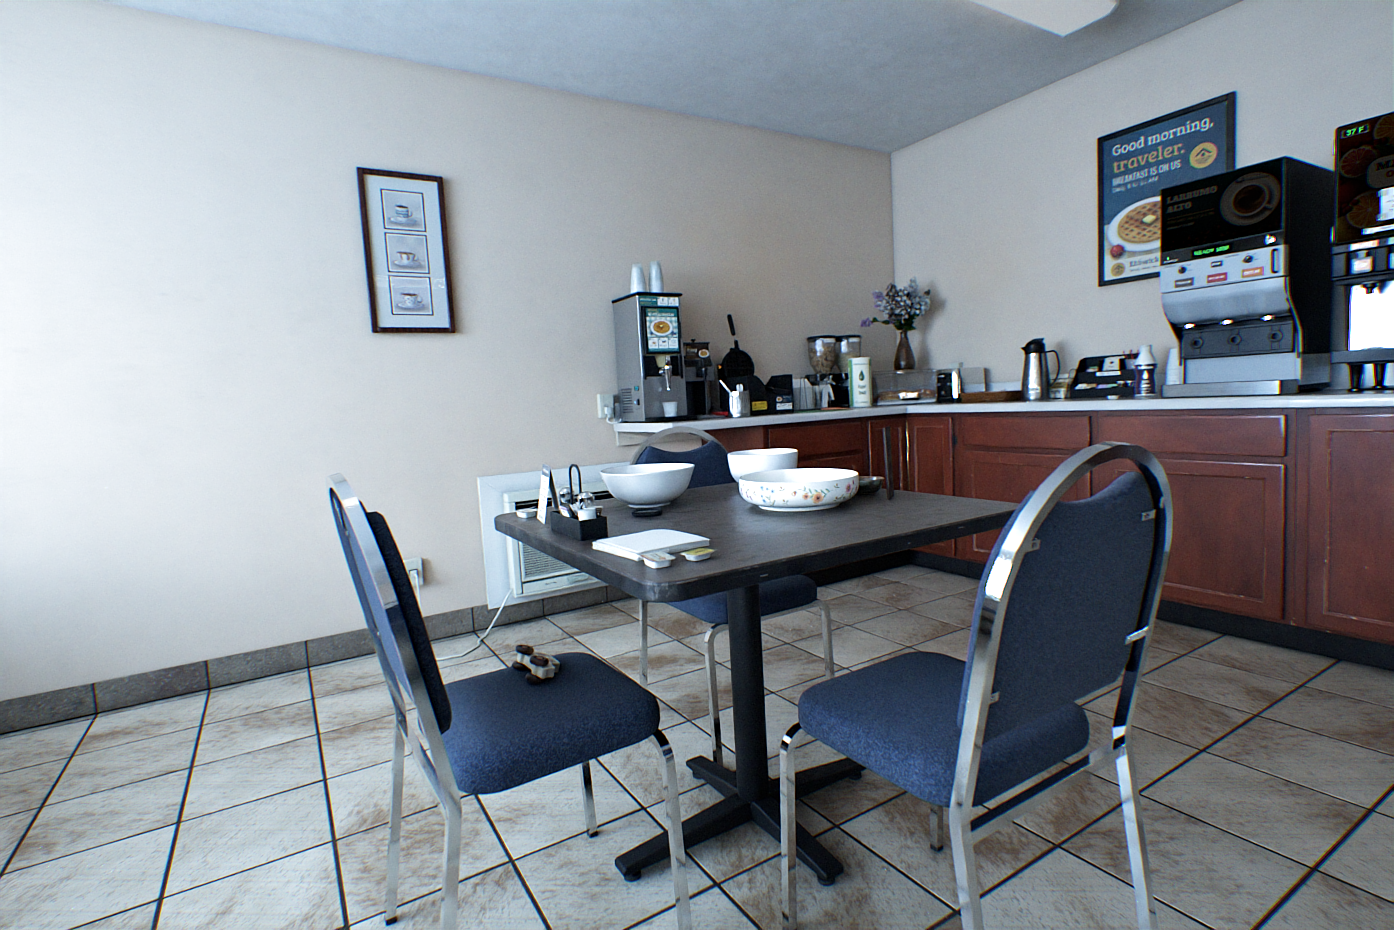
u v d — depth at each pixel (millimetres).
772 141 3956
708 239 3760
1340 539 2284
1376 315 2309
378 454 2947
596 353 3447
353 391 2887
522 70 3084
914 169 4304
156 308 2536
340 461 2872
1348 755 1789
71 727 2391
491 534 3195
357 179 2835
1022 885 1393
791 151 4030
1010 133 3745
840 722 1160
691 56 3043
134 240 2496
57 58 2368
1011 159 3754
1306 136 2705
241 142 2649
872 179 4374
